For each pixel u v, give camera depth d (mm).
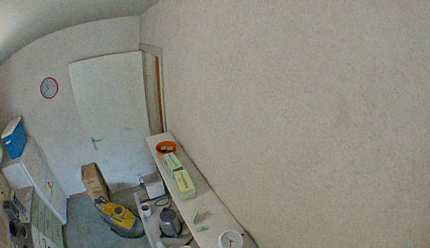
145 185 1260
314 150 304
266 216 483
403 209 111
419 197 67
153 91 2008
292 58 299
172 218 1023
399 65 114
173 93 987
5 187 751
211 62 558
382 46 134
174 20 744
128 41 1619
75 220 1767
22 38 478
